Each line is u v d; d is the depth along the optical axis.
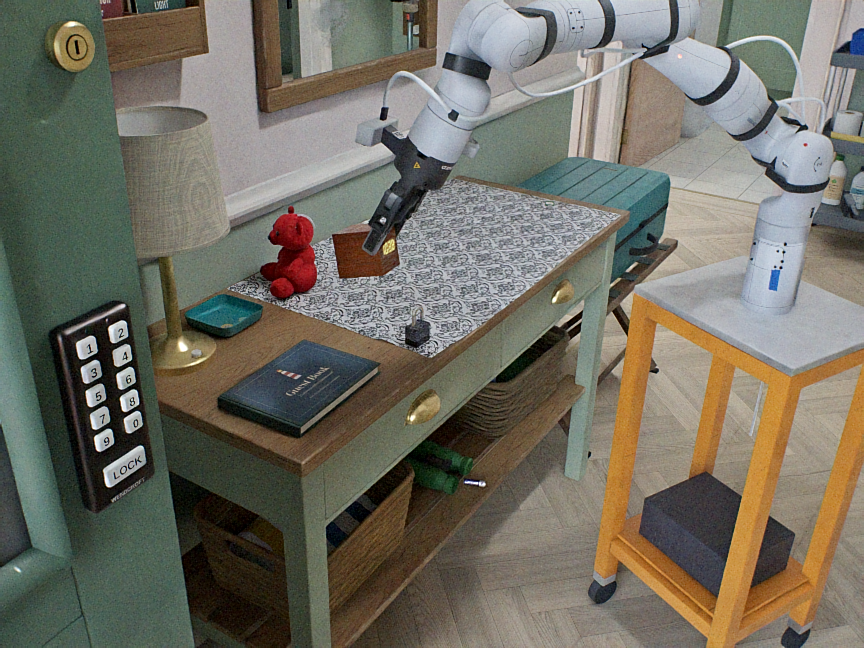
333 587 1.535
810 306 1.605
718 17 6.810
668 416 2.760
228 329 1.492
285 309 1.610
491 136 2.473
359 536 1.557
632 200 2.434
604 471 2.497
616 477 1.860
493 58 1.038
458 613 2.003
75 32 0.577
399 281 1.727
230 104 1.578
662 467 2.519
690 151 5.503
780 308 1.563
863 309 1.598
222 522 1.659
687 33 1.216
